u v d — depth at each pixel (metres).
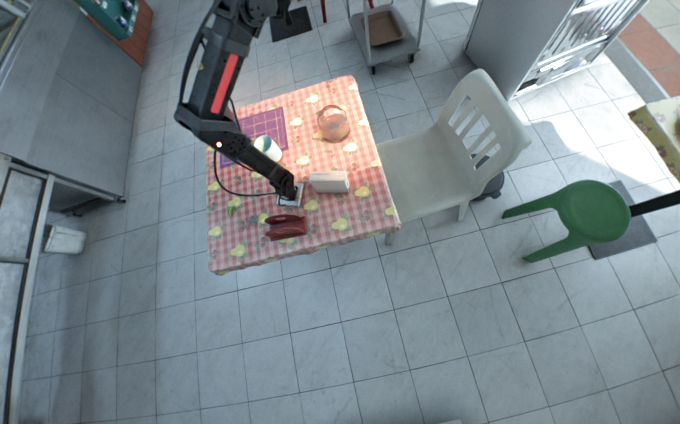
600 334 1.181
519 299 1.294
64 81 1.613
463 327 1.291
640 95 1.566
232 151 0.486
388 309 1.375
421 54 1.942
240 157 0.534
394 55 1.782
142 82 2.367
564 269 1.306
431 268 1.413
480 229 1.443
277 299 1.480
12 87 1.270
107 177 1.809
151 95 2.274
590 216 0.969
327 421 1.237
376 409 1.225
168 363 1.443
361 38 1.889
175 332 1.500
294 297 1.470
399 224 0.814
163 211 1.811
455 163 1.126
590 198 0.991
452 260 1.410
